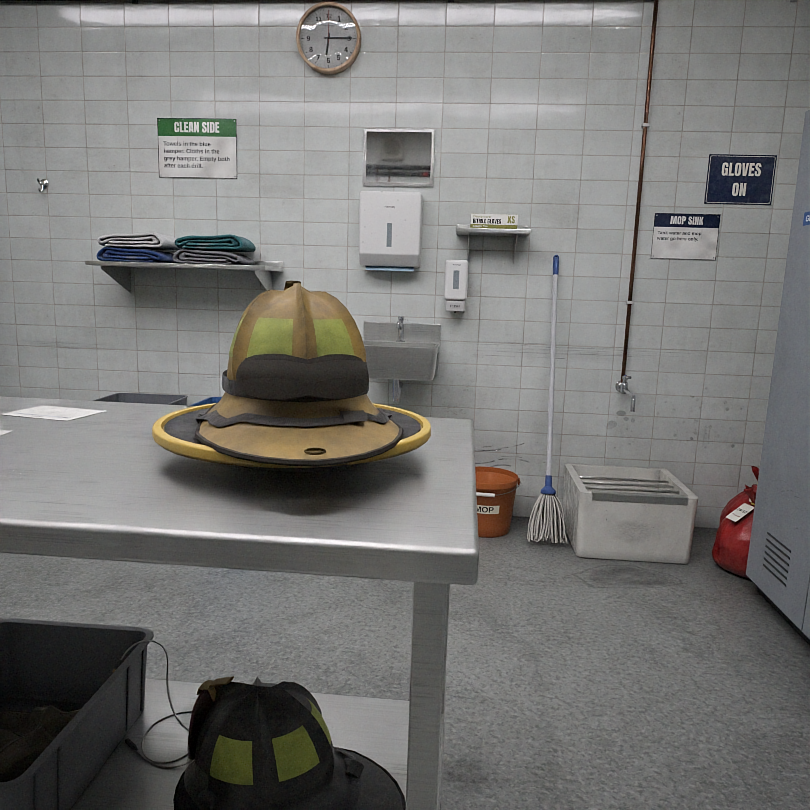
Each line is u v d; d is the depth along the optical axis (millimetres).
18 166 3306
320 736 1090
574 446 3298
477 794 1509
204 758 1074
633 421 3250
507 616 2343
